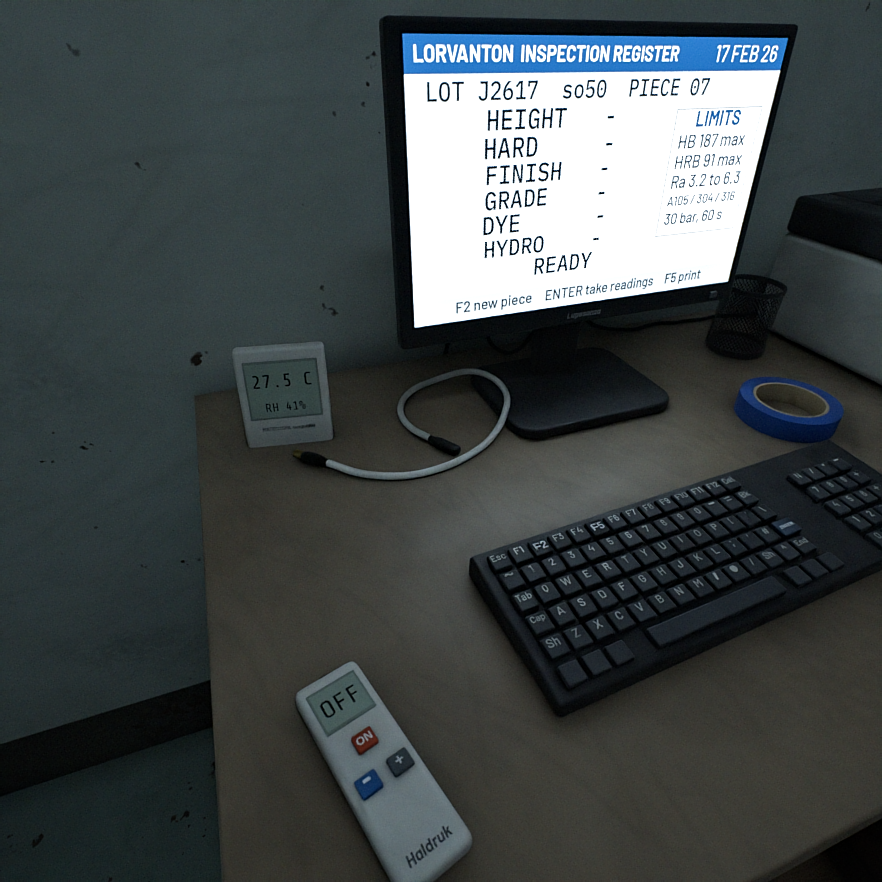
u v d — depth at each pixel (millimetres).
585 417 670
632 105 567
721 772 360
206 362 731
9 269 601
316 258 709
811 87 828
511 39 499
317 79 607
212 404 714
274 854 322
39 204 580
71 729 1004
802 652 431
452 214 556
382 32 468
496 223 577
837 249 769
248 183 637
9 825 996
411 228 549
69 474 748
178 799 1032
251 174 633
